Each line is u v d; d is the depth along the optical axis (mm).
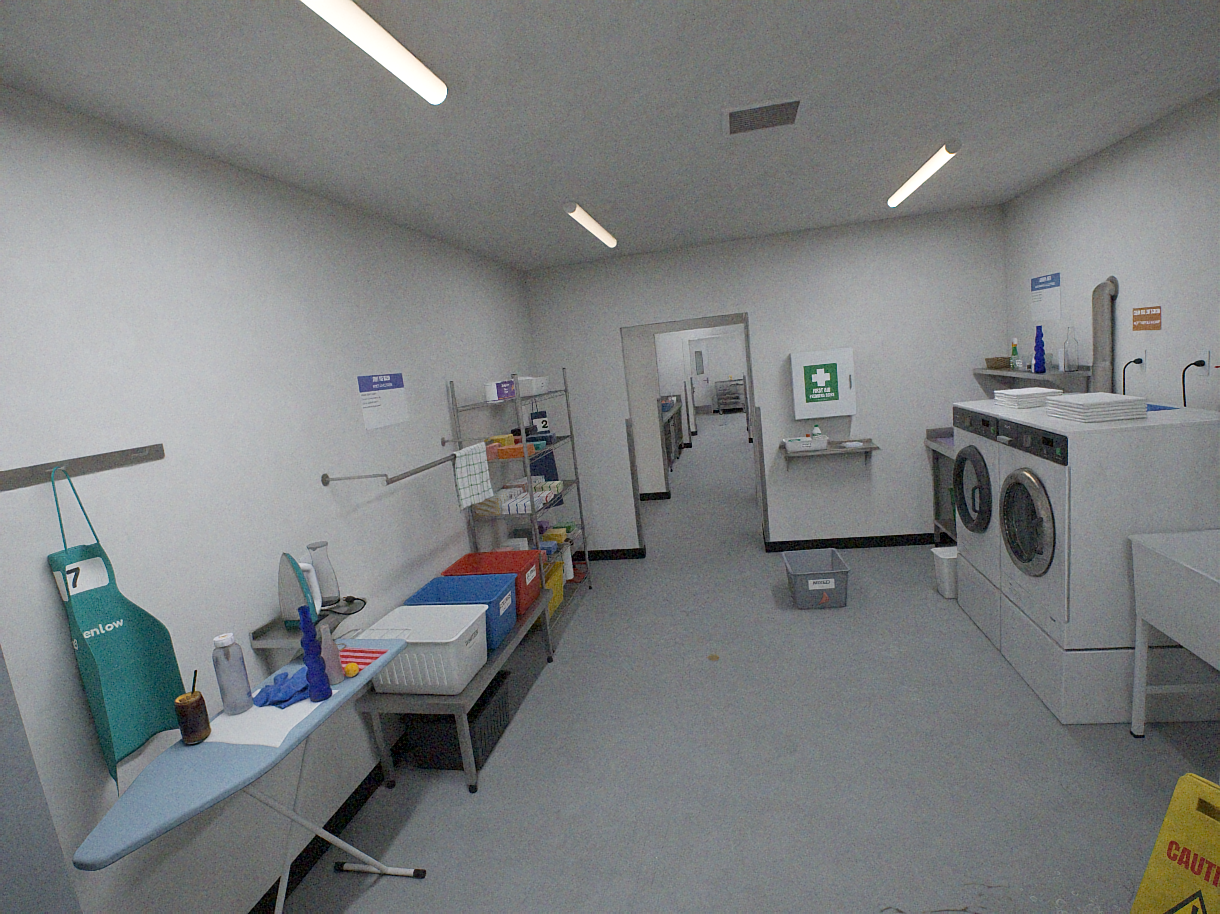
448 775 2878
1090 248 3595
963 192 4182
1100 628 2607
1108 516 2530
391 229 3366
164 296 1956
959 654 3419
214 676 2029
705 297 5266
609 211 3712
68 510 1615
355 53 1622
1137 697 2524
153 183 1938
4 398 1481
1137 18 1839
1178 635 2232
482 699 3312
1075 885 1911
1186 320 2850
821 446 5062
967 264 4828
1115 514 2523
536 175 2862
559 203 3402
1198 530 2469
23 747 1073
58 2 1240
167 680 1766
